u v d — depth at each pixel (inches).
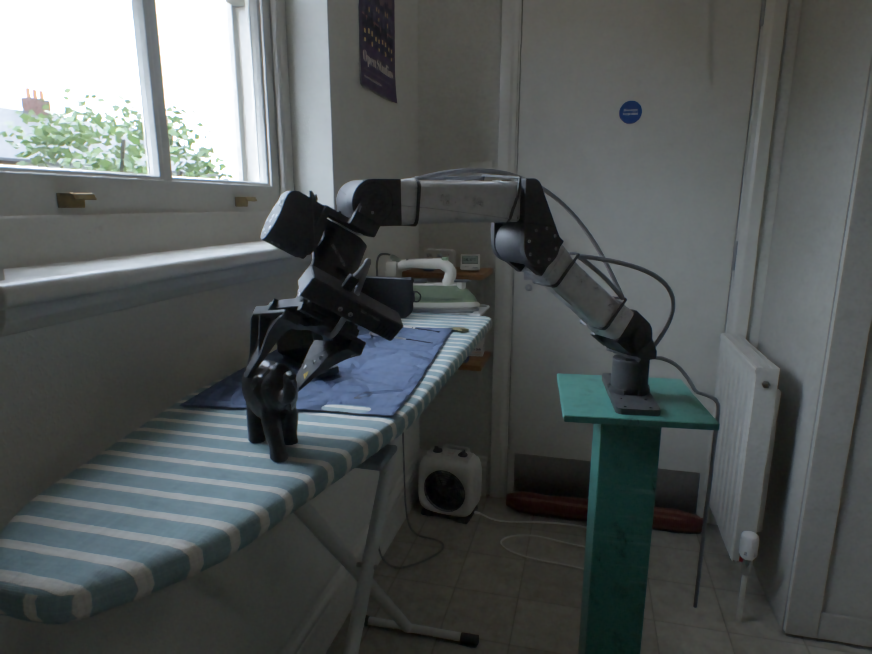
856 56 54.91
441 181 30.10
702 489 86.73
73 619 17.81
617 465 39.30
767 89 73.23
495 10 79.39
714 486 77.01
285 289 50.50
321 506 60.35
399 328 26.23
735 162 76.42
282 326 25.79
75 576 18.22
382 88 69.50
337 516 64.60
